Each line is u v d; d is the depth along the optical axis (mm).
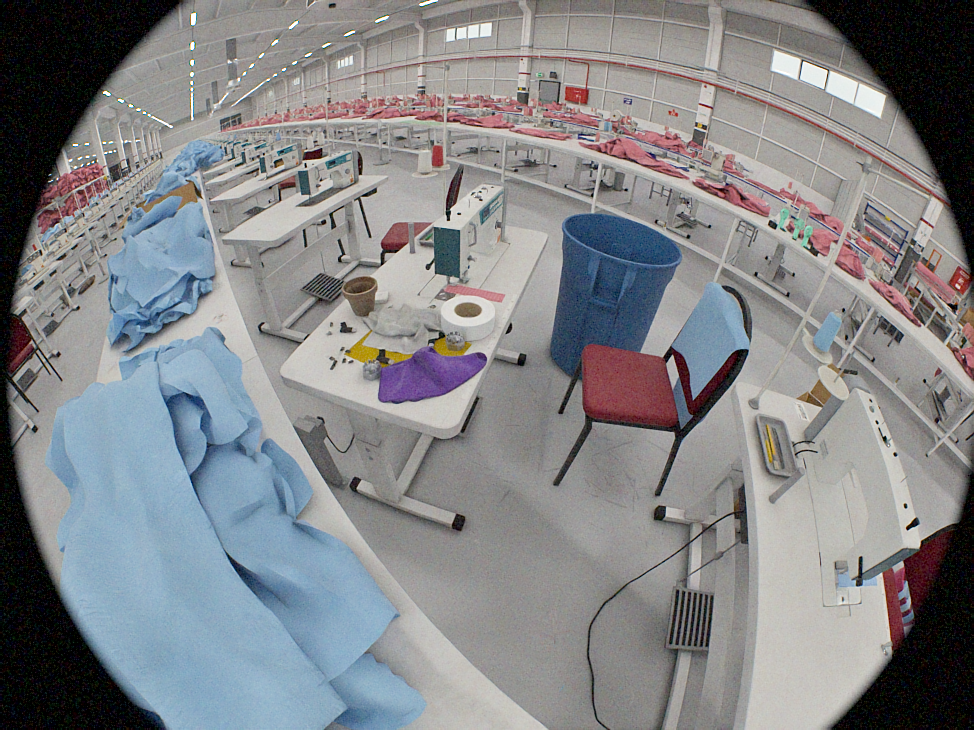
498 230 1464
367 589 468
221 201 2372
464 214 1125
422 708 370
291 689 266
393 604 542
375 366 938
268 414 815
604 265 1529
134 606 212
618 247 1994
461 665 472
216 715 204
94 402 409
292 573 449
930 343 1514
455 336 1031
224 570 379
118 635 169
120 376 846
